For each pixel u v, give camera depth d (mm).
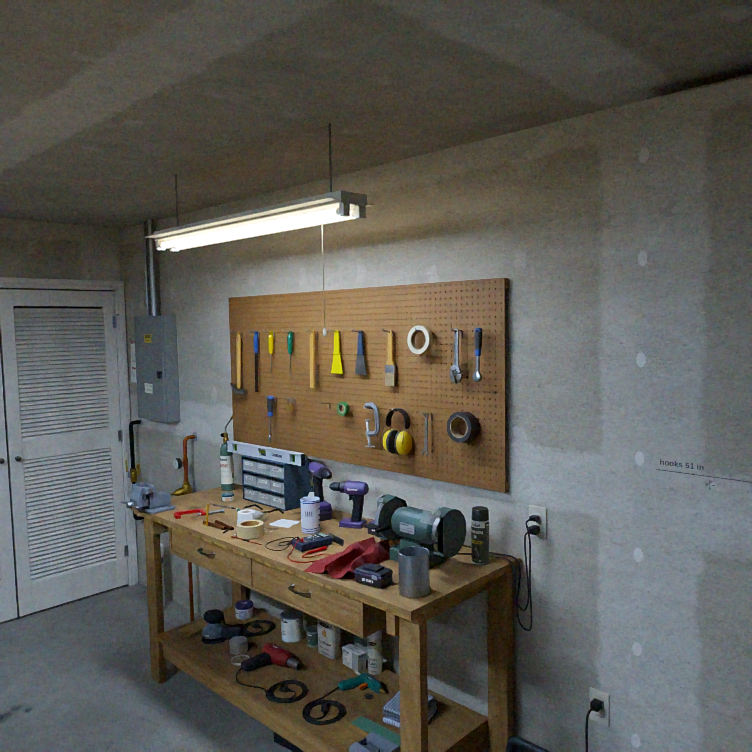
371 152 2617
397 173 2763
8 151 2502
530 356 2391
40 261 4131
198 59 1677
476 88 1923
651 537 2028
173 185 3153
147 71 1749
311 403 3210
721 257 1836
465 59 1709
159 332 4037
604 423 2216
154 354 4099
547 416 2361
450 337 2601
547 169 2293
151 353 4125
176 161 2700
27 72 1740
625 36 1589
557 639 2398
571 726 2384
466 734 2468
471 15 1465
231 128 2265
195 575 4139
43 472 4204
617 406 2180
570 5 1427
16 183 3047
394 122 2233
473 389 2543
